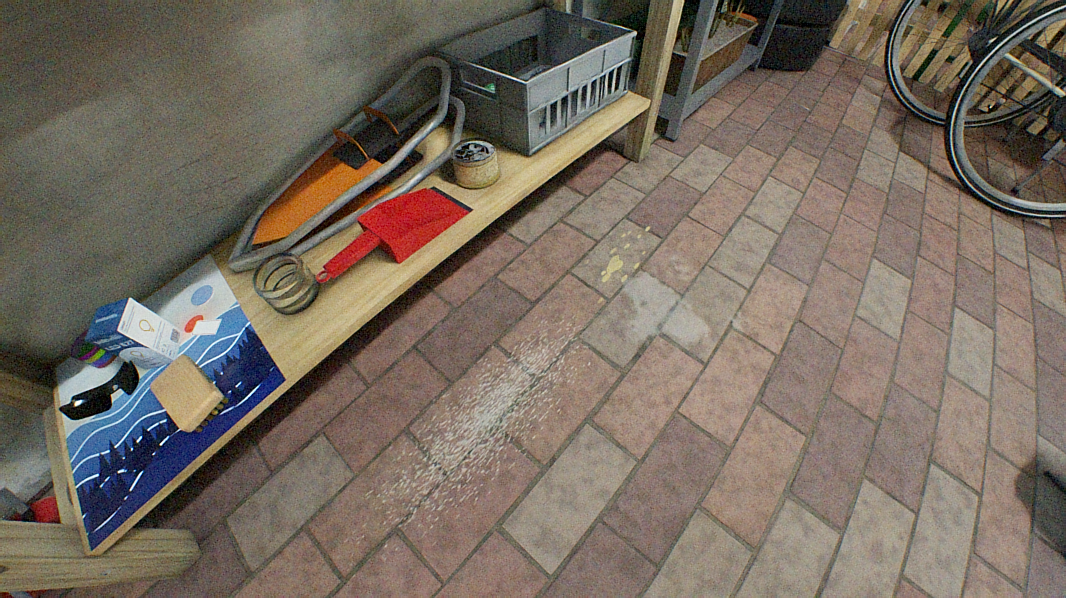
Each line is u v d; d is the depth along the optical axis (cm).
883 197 101.0
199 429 44.7
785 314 78.0
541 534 56.2
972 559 48.2
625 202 98.9
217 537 54.7
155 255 58.8
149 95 46.0
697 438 64.0
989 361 68.7
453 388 70.8
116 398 47.6
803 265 85.8
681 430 65.0
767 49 143.5
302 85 63.6
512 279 85.1
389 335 77.6
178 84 48.5
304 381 72.1
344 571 52.8
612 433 65.3
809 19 129.5
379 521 57.3
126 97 43.7
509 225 94.8
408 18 71.2
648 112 94.3
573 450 63.8
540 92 67.2
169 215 57.2
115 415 46.1
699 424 65.5
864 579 48.9
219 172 60.3
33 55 33.4
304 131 69.0
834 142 117.8
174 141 52.3
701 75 108.8
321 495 59.5
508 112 71.5
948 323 75.0
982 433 60.0
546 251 89.6
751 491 58.3
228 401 47.6
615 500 59.1
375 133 69.7
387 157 75.6
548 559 54.1
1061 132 76.0
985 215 97.0
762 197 100.1
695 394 68.7
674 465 61.6
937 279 82.5
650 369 72.0
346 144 69.5
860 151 115.1
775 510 56.5
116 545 40.3
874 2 139.5
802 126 123.6
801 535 53.6
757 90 138.7
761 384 69.3
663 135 118.0
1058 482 51.7
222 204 63.9
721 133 118.9
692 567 52.4
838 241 90.4
